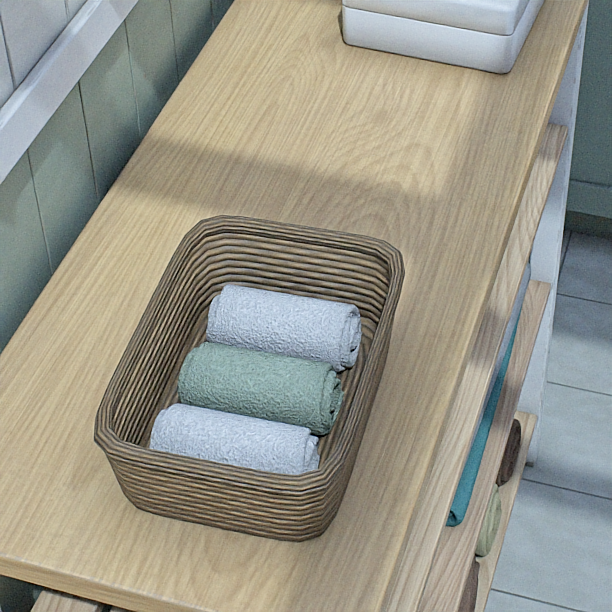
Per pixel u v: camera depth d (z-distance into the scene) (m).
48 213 1.201
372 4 1.384
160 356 1.067
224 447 0.985
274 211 1.244
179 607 0.954
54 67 1.134
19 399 1.092
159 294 1.056
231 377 1.033
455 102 1.352
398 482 1.020
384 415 1.067
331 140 1.316
